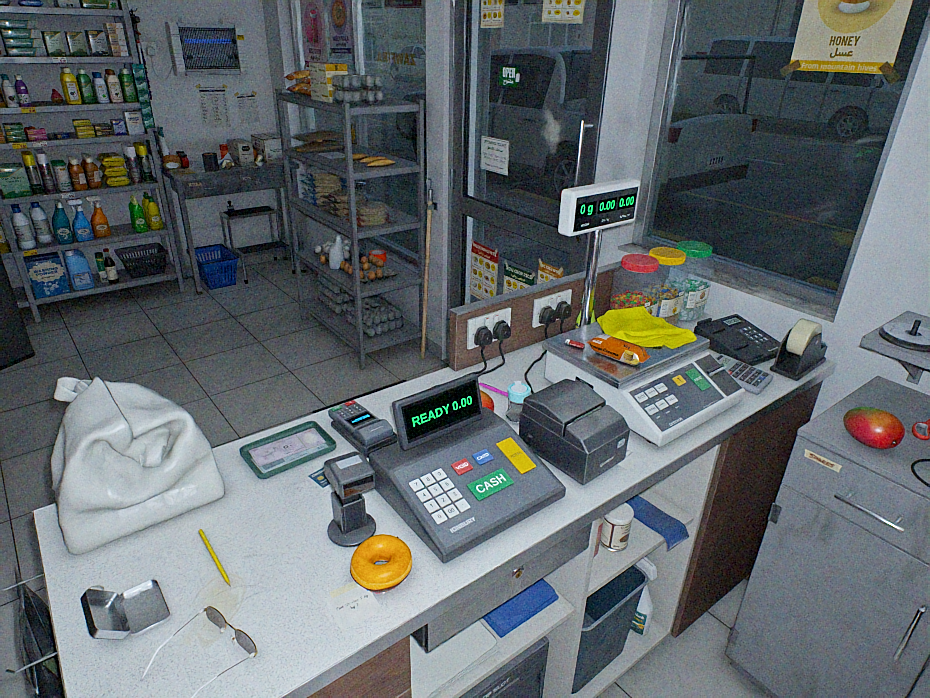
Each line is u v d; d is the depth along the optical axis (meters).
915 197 1.518
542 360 1.725
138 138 3.872
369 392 3.233
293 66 4.322
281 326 3.937
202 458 1.127
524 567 1.151
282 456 1.304
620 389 1.395
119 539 1.092
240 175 4.240
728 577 1.950
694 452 1.377
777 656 1.667
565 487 1.199
